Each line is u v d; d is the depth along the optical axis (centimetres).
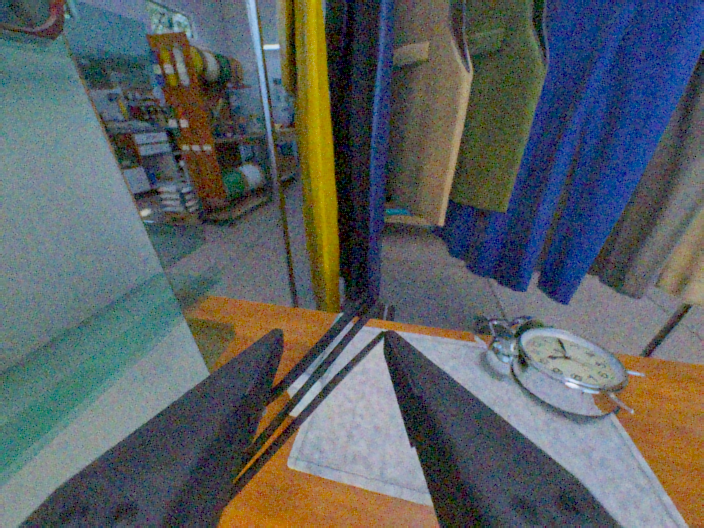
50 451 12.0
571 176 53.7
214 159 241.3
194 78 208.9
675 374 33.4
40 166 10.7
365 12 43.6
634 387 31.8
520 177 56.5
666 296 166.1
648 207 43.9
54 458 12.2
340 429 27.5
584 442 26.2
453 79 42.7
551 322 146.0
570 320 147.3
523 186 56.6
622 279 49.1
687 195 38.9
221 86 286.8
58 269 11.7
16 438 10.8
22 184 10.3
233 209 304.3
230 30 569.3
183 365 19.7
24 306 10.7
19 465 11.0
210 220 285.9
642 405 29.8
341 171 71.1
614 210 41.7
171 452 5.4
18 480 11.0
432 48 45.5
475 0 47.8
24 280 10.6
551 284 54.2
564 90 45.6
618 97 38.3
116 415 15.0
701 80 35.8
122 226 14.3
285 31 50.5
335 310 73.3
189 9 477.6
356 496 22.9
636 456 25.0
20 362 10.7
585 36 41.3
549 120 49.1
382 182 50.6
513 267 60.3
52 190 11.2
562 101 46.2
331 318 43.2
